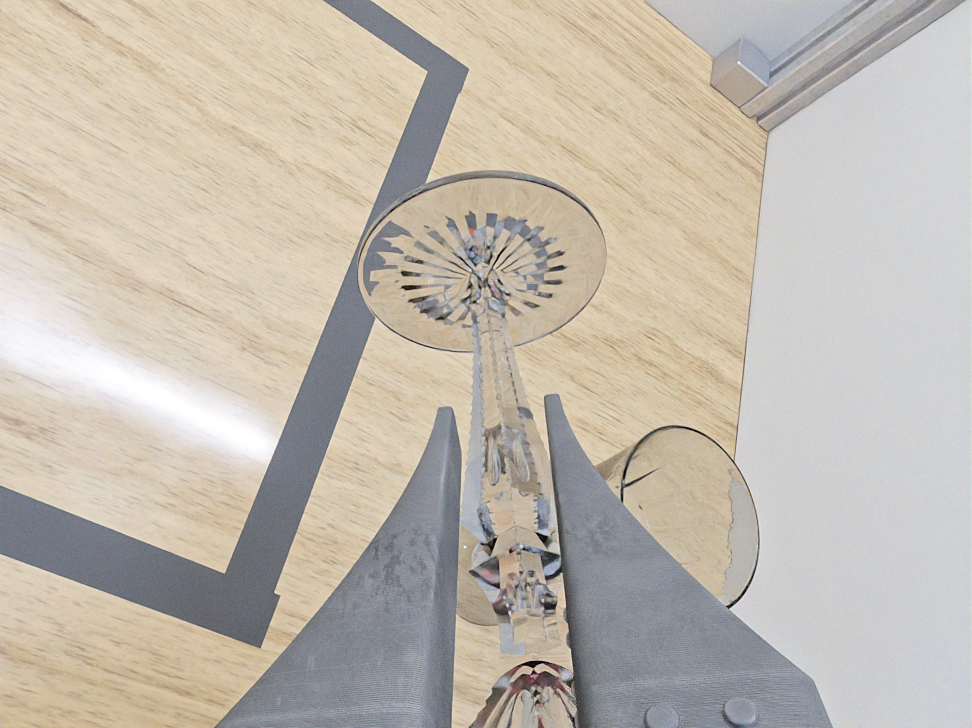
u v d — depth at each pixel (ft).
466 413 1.694
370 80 1.831
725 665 0.388
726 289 2.281
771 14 2.438
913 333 1.791
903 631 1.502
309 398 1.518
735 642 0.398
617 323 2.011
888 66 2.282
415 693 0.402
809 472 1.857
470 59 2.021
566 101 2.165
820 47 2.366
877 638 1.538
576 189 2.081
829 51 2.349
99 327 1.359
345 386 1.565
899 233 1.960
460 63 1.997
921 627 1.477
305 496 1.456
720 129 2.508
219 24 1.666
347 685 0.409
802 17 2.422
